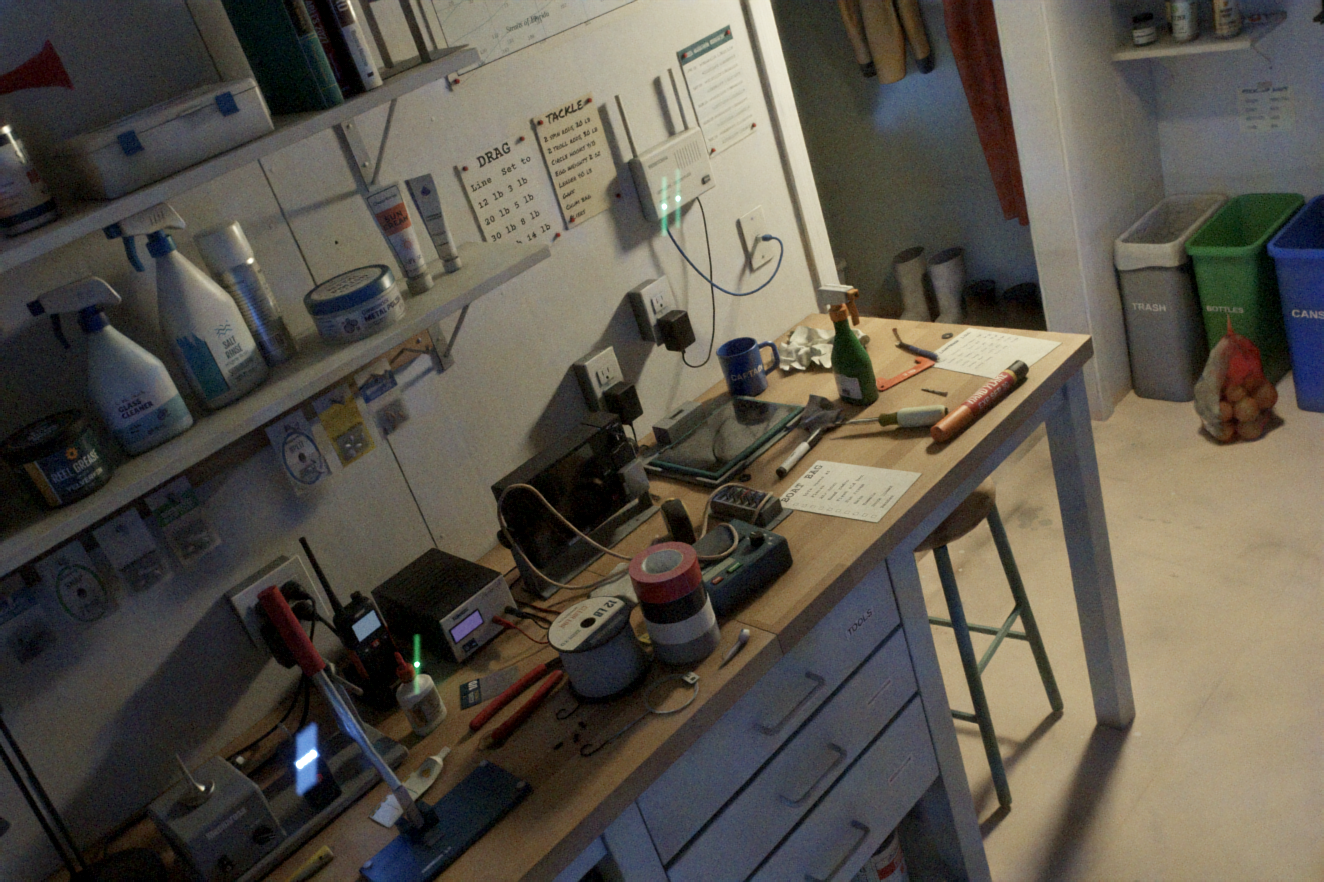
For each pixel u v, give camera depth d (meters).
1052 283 3.449
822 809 1.823
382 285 1.681
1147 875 2.203
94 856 1.671
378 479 1.933
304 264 1.794
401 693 1.667
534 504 1.864
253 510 1.795
